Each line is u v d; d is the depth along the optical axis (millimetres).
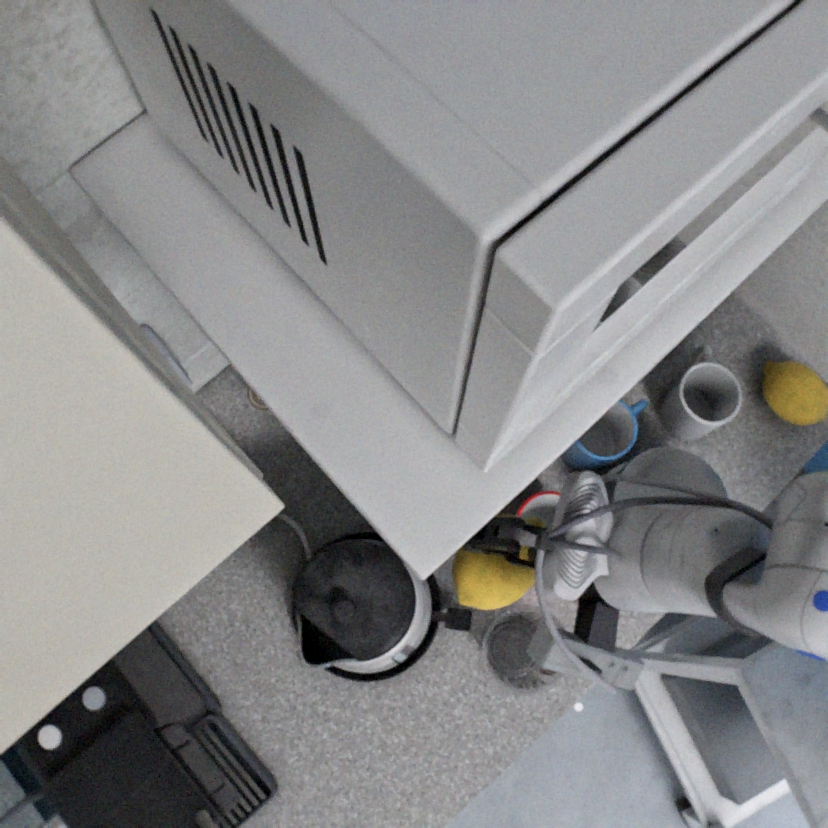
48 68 478
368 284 387
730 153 249
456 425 466
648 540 507
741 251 535
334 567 752
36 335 144
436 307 326
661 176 246
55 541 223
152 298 788
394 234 303
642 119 254
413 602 747
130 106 560
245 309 525
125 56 467
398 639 738
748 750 1448
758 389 1030
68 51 479
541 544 524
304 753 911
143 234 541
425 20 262
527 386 311
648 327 520
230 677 935
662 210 243
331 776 904
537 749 1751
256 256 535
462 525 485
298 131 307
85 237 640
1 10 421
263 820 890
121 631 352
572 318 260
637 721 1765
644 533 514
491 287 263
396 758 909
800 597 388
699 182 246
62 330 149
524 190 243
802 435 1013
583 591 525
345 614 721
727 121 252
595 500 535
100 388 177
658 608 516
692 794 1534
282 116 310
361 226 330
